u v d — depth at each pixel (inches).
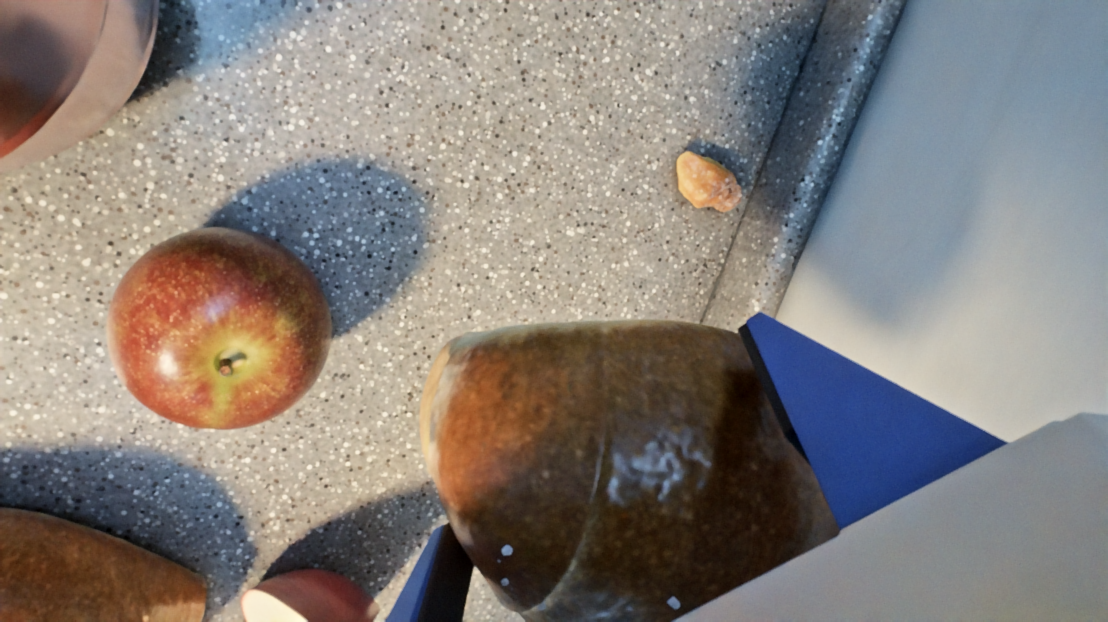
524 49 9.84
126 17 5.32
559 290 11.35
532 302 11.21
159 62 8.14
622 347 4.64
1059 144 8.33
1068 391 7.69
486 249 10.59
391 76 9.23
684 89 11.08
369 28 8.93
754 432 4.26
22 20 3.77
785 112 11.87
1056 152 8.34
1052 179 8.32
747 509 4.07
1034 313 8.17
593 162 10.85
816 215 11.40
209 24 8.22
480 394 4.46
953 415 2.67
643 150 11.14
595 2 10.03
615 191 11.17
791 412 3.41
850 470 2.83
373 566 11.61
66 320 8.61
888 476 2.67
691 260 12.24
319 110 9.01
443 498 4.32
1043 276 8.17
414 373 10.77
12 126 4.40
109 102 6.04
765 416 4.35
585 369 4.46
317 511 10.86
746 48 11.30
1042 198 8.37
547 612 4.32
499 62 9.75
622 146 10.96
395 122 9.44
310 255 9.55
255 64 8.54
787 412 3.44
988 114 9.21
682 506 4.01
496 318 11.04
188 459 9.78
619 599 4.06
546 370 4.48
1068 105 8.33
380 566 11.67
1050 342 7.95
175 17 8.06
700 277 12.44
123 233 8.55
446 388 4.67
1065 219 8.09
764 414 4.36
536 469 4.04
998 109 9.10
